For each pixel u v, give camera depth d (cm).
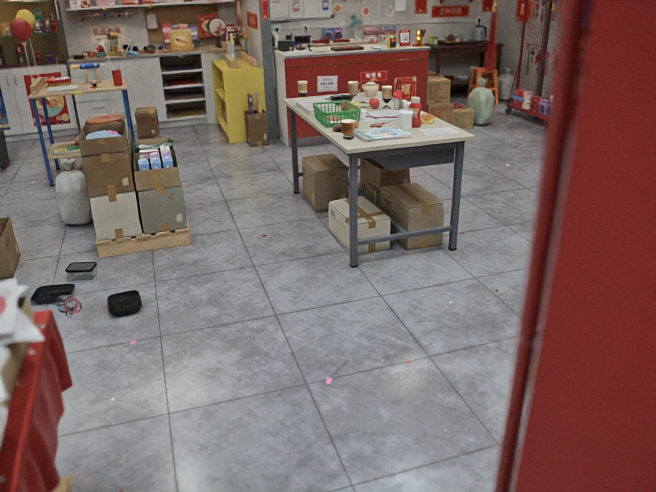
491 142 600.3
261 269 355.0
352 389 251.9
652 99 64.7
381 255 368.8
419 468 210.6
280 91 595.2
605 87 71.4
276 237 396.9
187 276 348.7
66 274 354.0
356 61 580.9
